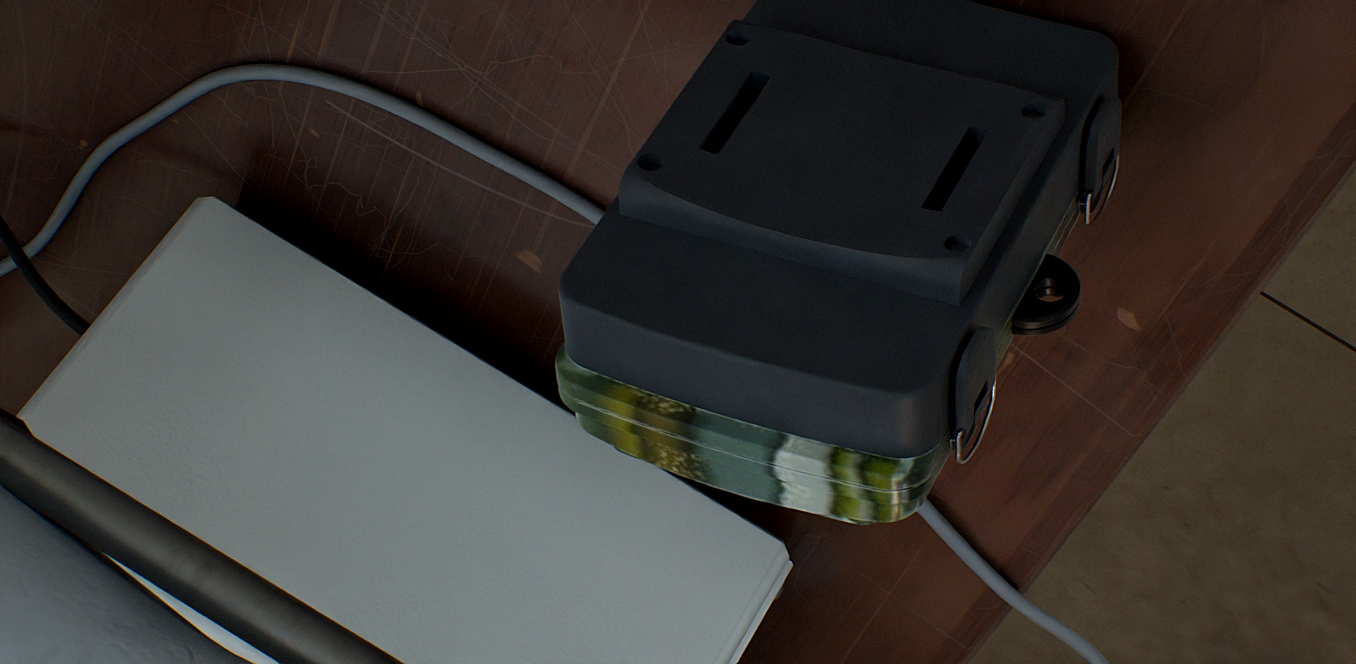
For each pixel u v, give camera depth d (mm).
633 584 801
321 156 824
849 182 619
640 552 808
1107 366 740
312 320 819
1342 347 1906
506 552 795
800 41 653
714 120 635
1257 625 2131
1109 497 2108
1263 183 676
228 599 92
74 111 862
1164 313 719
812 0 676
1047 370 751
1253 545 2074
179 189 864
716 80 643
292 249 830
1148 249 706
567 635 786
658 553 809
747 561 817
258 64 806
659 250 618
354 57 789
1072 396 754
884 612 851
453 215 816
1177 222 696
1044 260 637
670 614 799
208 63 818
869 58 649
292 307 819
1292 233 683
